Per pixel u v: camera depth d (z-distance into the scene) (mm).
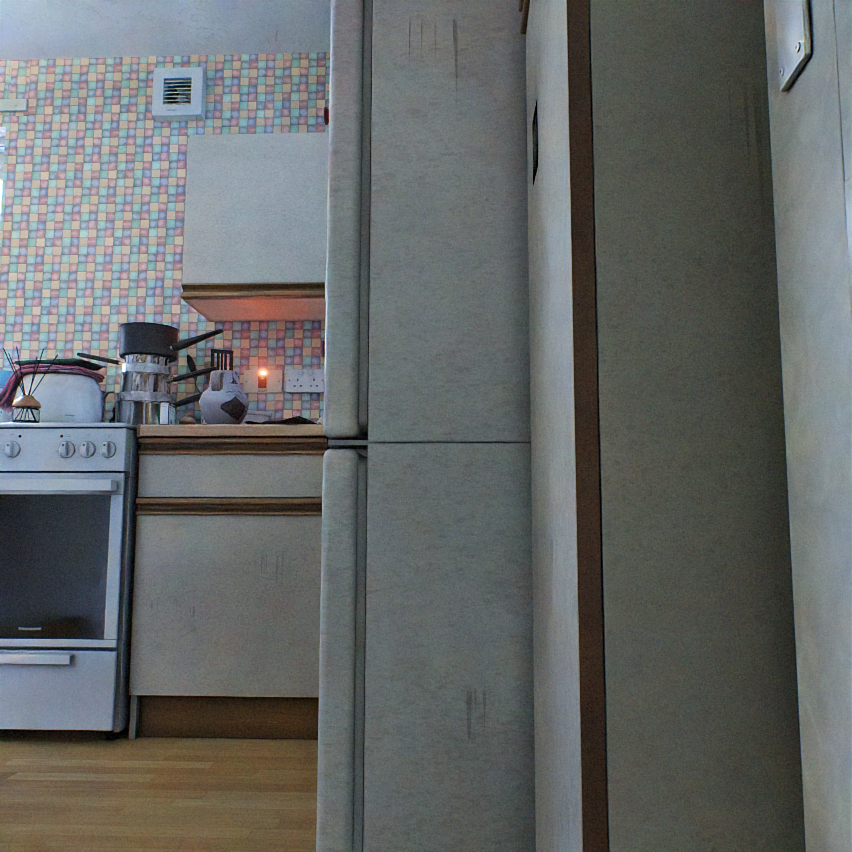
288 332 2999
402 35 1117
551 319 767
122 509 2301
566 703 662
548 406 796
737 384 609
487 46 1110
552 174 755
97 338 3030
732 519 598
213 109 3116
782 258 533
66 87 3155
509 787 995
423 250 1080
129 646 2342
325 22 2937
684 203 627
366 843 995
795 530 513
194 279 2715
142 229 3072
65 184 3108
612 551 599
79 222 3087
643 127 636
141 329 2718
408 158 1096
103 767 2043
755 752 578
